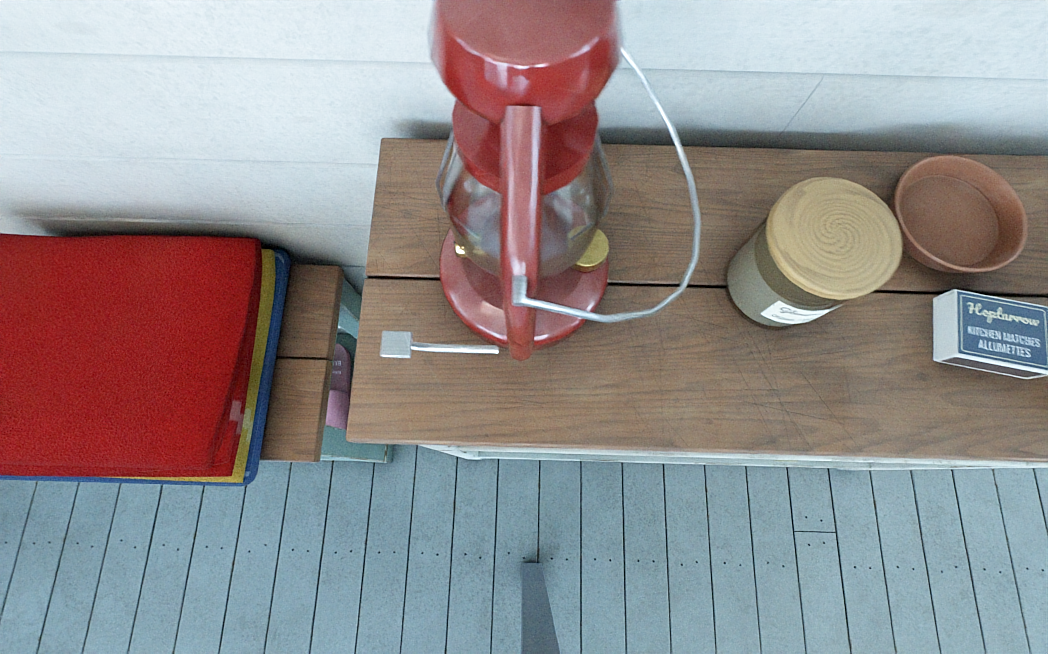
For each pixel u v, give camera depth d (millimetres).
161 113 471
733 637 1053
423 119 469
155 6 361
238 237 676
